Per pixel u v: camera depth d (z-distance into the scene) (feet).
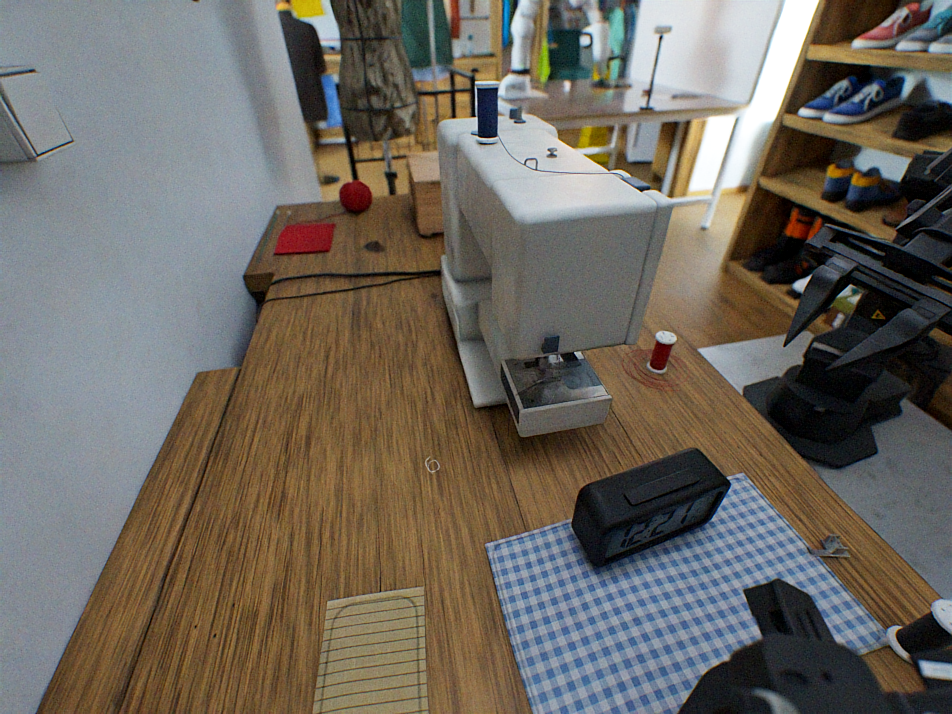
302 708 1.044
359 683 1.078
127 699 1.064
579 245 1.084
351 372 2.037
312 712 1.038
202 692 1.072
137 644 1.160
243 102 3.398
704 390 1.895
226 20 3.257
